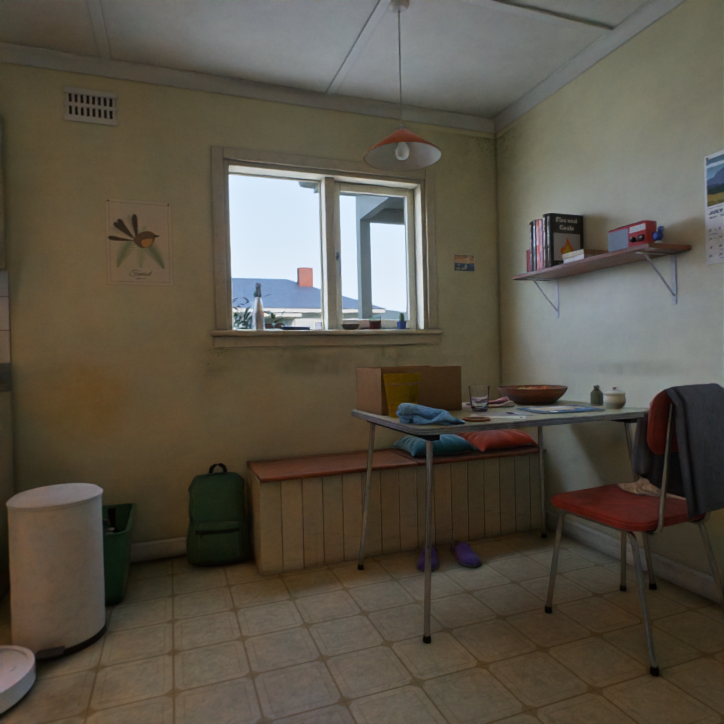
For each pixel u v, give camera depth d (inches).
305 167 113.65
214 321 107.26
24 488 95.70
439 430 69.81
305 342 113.21
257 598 84.93
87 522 72.04
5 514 89.29
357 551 99.99
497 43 96.67
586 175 102.78
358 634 73.14
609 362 98.64
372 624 75.77
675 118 84.57
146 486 102.82
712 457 63.42
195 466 105.98
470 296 128.12
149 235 102.93
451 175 126.29
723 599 69.33
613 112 96.20
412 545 104.00
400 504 103.09
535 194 117.11
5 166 94.67
